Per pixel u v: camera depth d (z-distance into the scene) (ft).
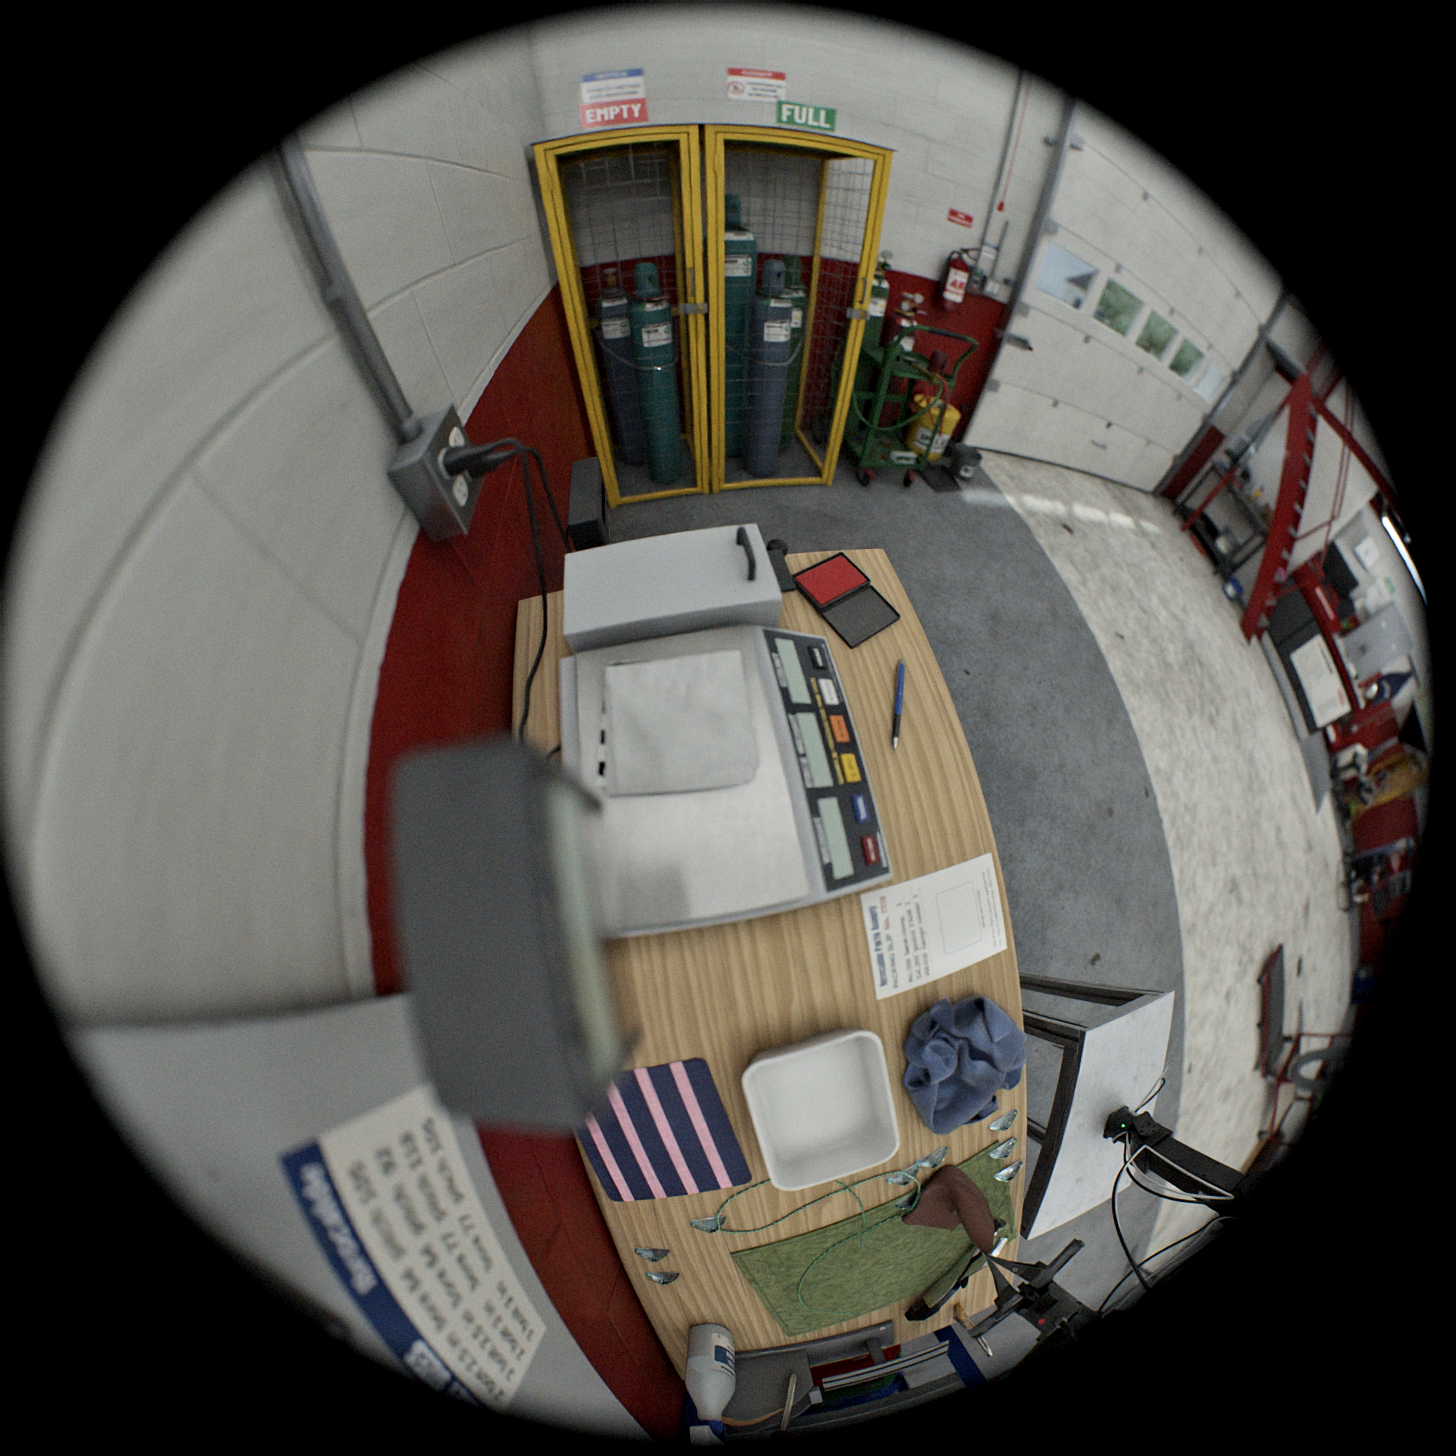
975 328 4.734
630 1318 0.538
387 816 0.869
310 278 0.314
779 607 1.602
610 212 2.858
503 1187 0.622
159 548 0.227
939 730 1.786
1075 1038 1.299
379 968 0.663
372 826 0.799
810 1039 1.277
